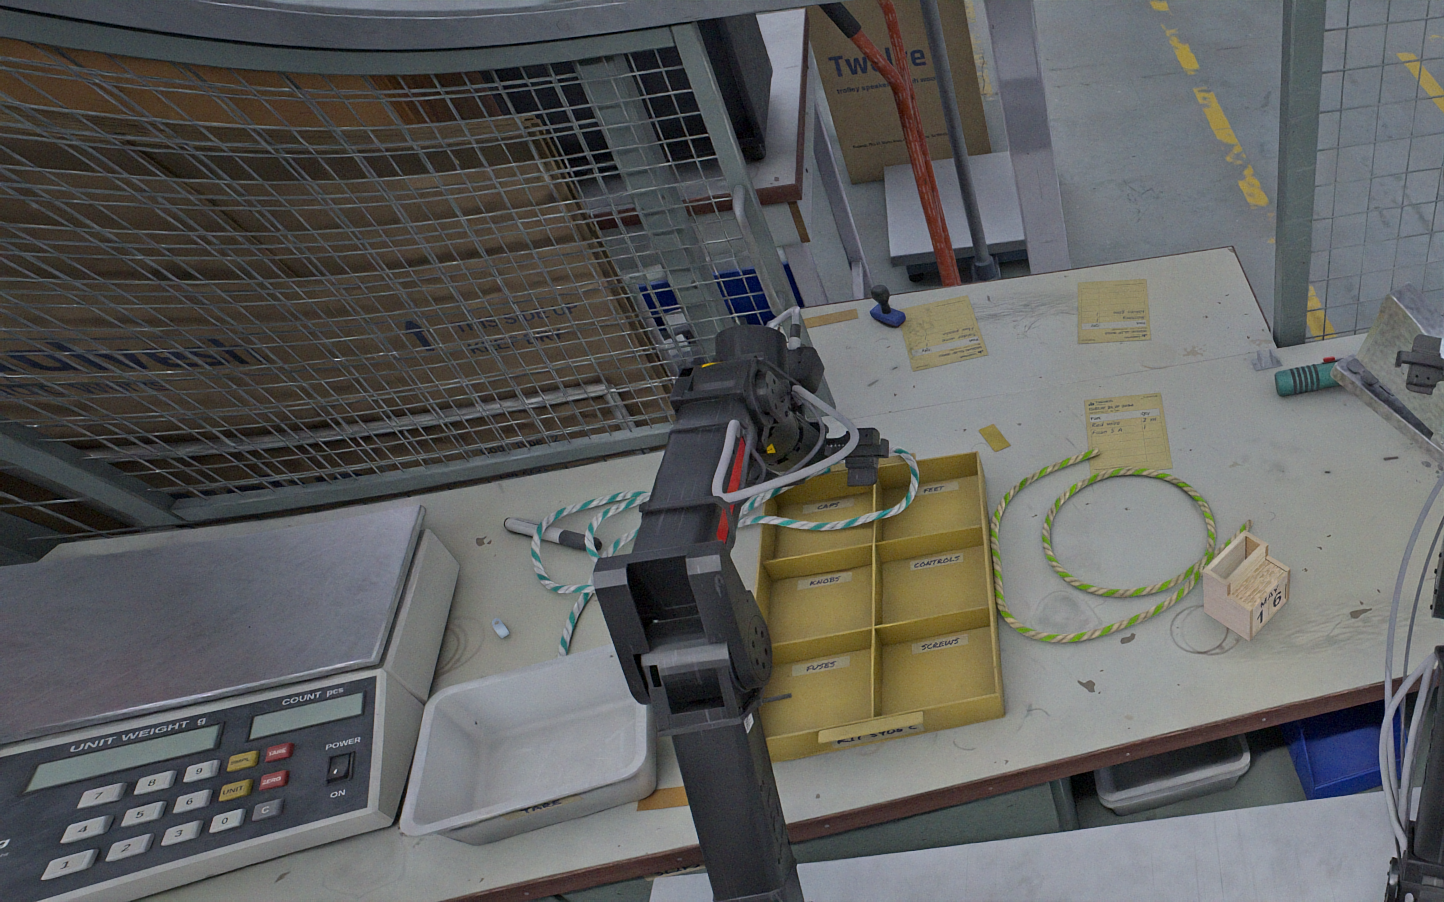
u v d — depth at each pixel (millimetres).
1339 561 1247
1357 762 1548
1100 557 1246
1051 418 1408
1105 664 1145
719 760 753
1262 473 1345
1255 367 1483
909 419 1403
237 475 1654
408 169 1375
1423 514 1002
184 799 965
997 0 2196
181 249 1400
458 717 1033
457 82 1823
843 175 3484
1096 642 1164
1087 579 1224
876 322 1540
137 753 982
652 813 1020
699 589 715
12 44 1565
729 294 2795
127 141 1315
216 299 1451
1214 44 4176
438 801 968
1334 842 1003
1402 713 959
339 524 1134
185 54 927
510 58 966
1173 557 1248
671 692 736
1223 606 1156
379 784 984
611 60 1014
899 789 1043
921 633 1153
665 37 992
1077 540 1264
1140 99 3865
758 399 893
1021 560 1242
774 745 1037
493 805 941
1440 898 841
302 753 987
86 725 988
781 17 2404
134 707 987
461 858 982
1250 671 1141
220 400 1558
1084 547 1257
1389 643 1000
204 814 964
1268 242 3264
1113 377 1467
